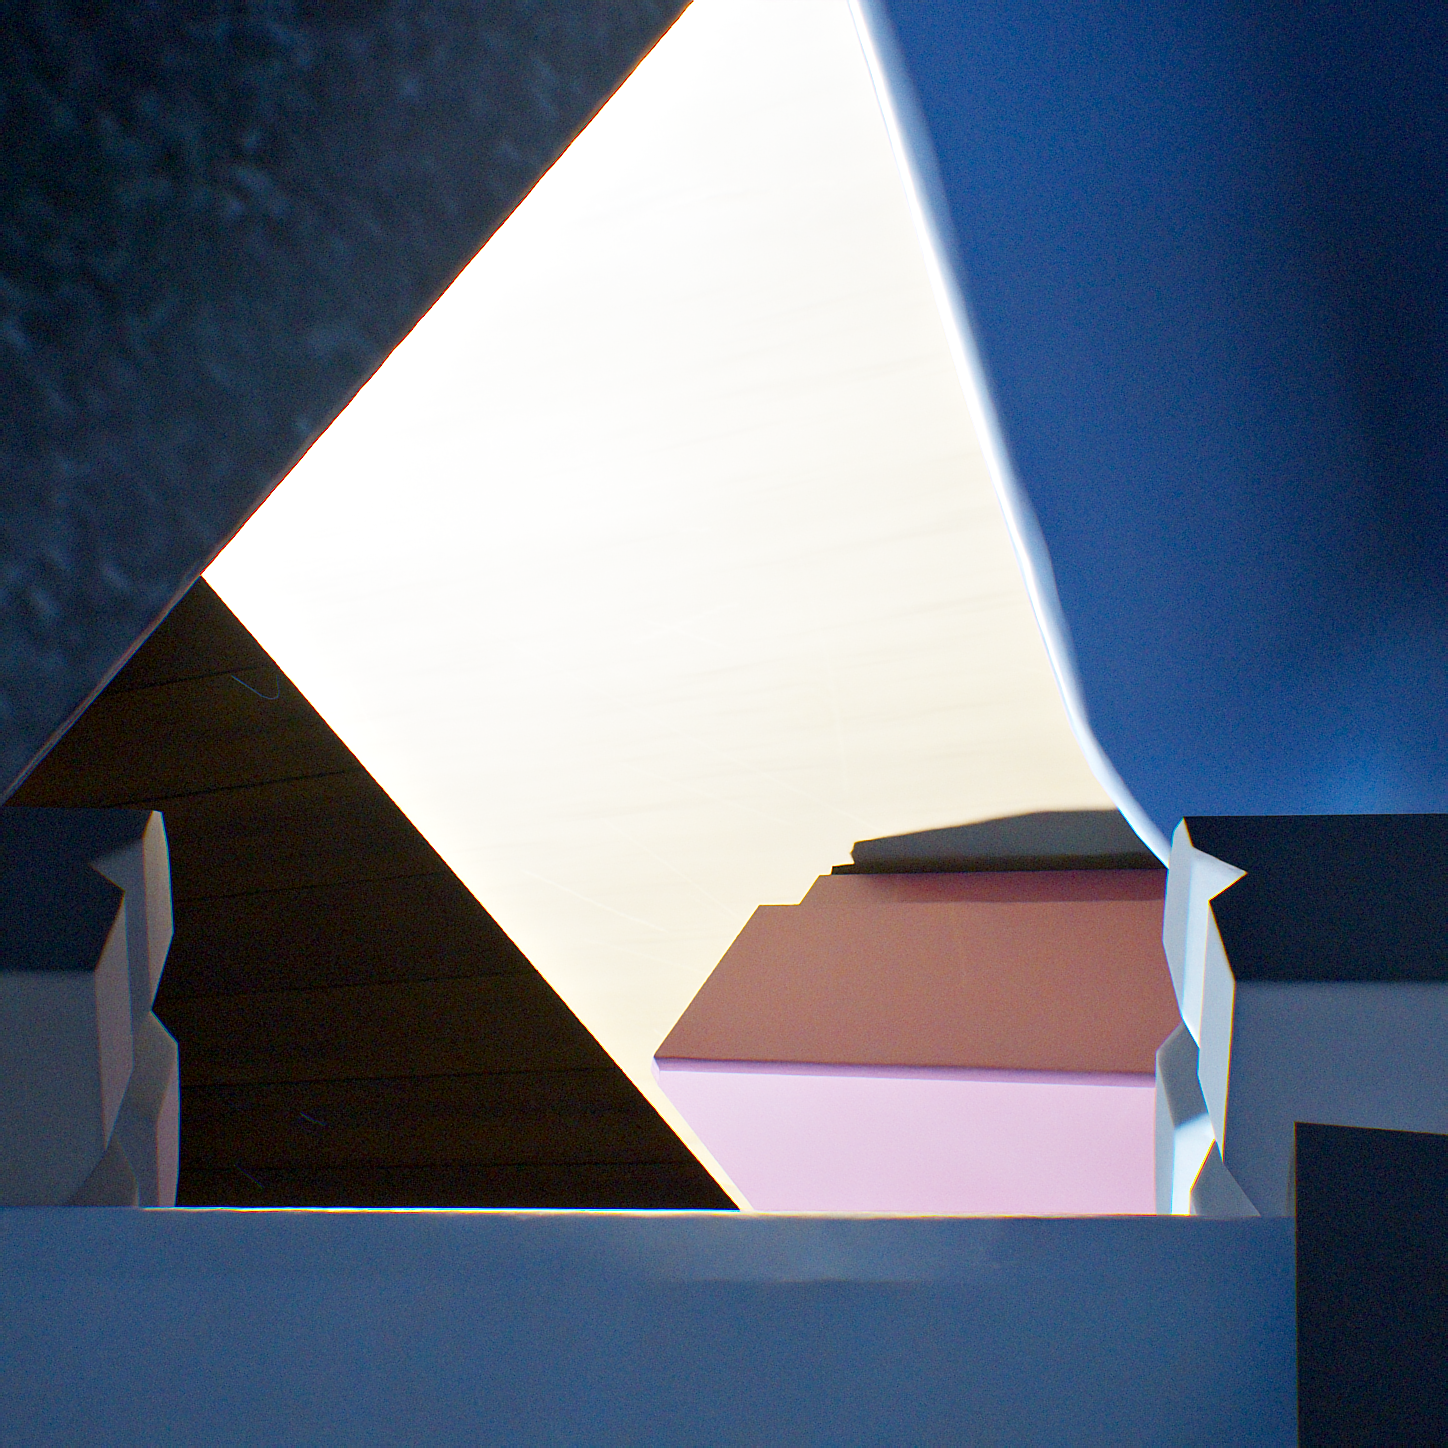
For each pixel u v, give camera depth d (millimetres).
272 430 259
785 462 510
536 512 550
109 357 253
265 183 262
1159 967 506
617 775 590
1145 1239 92
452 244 270
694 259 490
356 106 268
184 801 2376
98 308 253
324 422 262
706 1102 555
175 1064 145
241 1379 84
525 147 275
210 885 2440
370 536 578
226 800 2346
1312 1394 76
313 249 264
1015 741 528
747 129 467
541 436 536
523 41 277
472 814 622
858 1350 86
